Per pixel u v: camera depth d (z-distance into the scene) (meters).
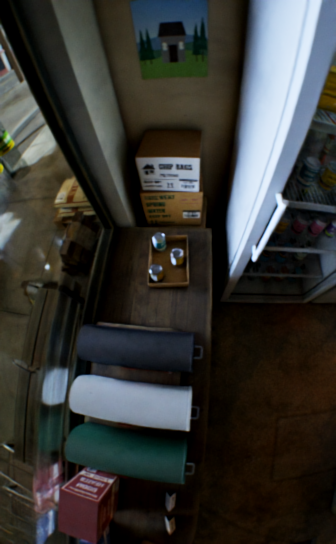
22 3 0.230
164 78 0.757
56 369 0.940
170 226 1.355
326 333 1.497
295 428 1.217
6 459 1.159
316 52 0.207
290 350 1.480
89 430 0.713
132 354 0.772
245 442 1.224
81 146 0.782
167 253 1.221
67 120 0.661
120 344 0.786
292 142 0.402
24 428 0.964
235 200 1.022
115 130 0.910
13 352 1.608
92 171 0.916
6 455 1.177
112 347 0.783
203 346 0.998
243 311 1.647
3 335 1.680
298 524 0.807
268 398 1.348
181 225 1.352
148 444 0.667
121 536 0.566
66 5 0.304
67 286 1.059
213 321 1.635
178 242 1.247
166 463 0.590
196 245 1.234
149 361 0.768
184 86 0.790
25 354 1.173
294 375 1.395
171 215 1.261
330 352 1.427
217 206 1.577
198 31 0.538
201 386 0.919
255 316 1.622
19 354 1.599
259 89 0.504
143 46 0.610
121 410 0.681
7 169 2.522
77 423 0.824
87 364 0.956
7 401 1.410
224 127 0.978
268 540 0.777
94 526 0.425
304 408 1.274
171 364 0.761
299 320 1.570
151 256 1.213
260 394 1.368
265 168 0.556
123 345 0.783
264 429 1.250
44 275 1.921
